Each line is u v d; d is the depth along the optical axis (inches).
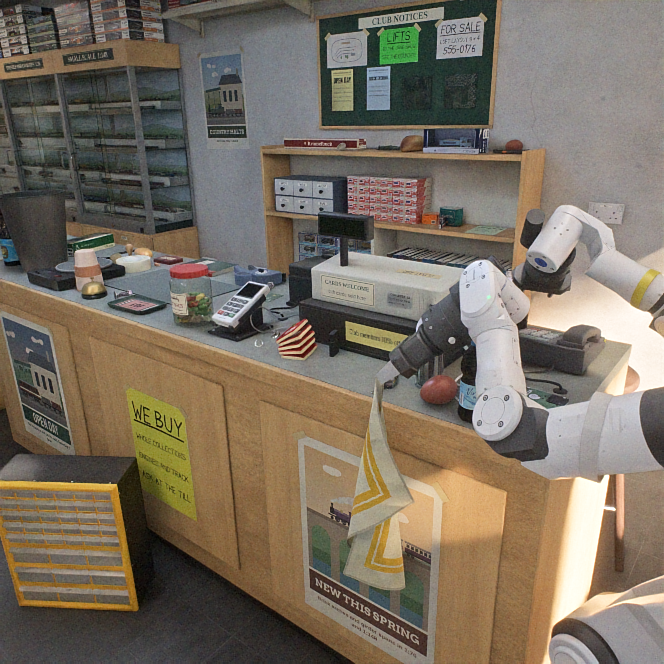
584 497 54.44
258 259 160.36
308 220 144.68
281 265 148.06
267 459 60.68
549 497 43.29
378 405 42.53
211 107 154.67
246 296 63.47
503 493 43.86
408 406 46.87
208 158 161.07
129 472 70.89
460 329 37.96
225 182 159.66
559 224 42.64
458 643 51.27
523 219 103.83
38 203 86.62
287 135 141.66
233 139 153.08
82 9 153.82
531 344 53.25
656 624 35.36
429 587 51.46
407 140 114.96
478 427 30.90
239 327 62.35
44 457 73.13
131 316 69.59
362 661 61.11
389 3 116.16
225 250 167.70
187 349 61.82
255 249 159.95
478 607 48.64
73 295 78.40
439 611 51.58
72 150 173.09
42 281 82.21
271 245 143.71
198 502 71.83
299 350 55.93
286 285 81.05
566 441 27.37
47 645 69.08
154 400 71.26
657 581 40.03
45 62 166.92
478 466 44.93
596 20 95.27
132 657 67.32
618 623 39.01
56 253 90.85
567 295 111.03
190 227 170.23
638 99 94.83
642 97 94.41
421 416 45.28
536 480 42.15
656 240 99.08
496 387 31.12
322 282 59.61
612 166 99.97
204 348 59.90
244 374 57.07
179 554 82.94
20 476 69.32
